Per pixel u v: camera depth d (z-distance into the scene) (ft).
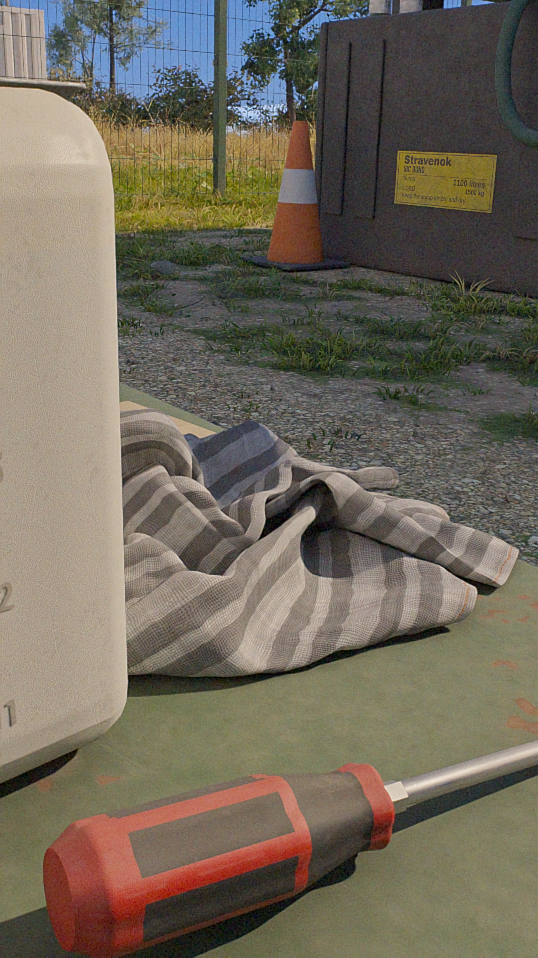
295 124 9.837
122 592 1.009
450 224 9.274
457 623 1.410
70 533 0.930
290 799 0.859
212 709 1.181
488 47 8.521
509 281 8.830
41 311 0.841
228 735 1.131
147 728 1.139
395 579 1.500
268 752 1.102
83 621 0.971
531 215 8.448
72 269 0.851
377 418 4.779
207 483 1.788
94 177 0.844
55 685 0.969
